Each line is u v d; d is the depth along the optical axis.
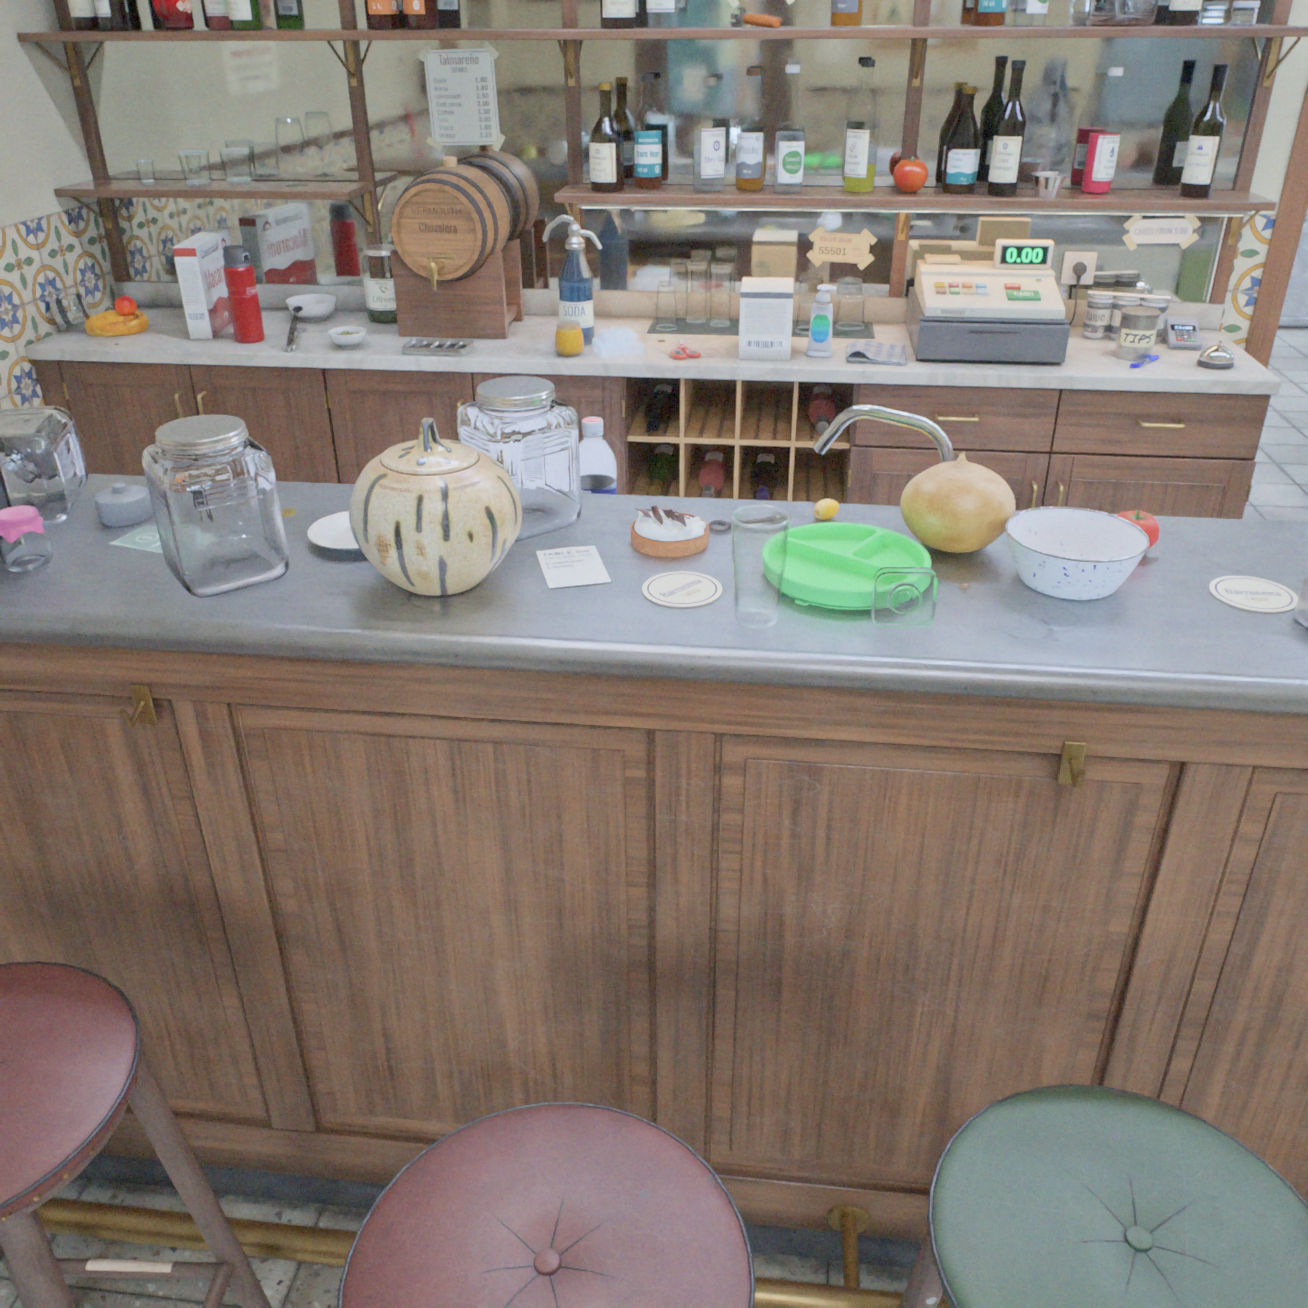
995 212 2.937
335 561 1.446
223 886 1.515
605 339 3.032
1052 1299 0.946
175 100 3.245
